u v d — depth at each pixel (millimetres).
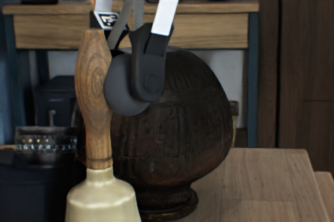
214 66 2202
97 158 386
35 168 423
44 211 412
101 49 370
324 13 2111
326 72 2161
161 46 370
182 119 429
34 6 1884
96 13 405
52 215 422
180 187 471
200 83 445
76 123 458
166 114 427
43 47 1920
